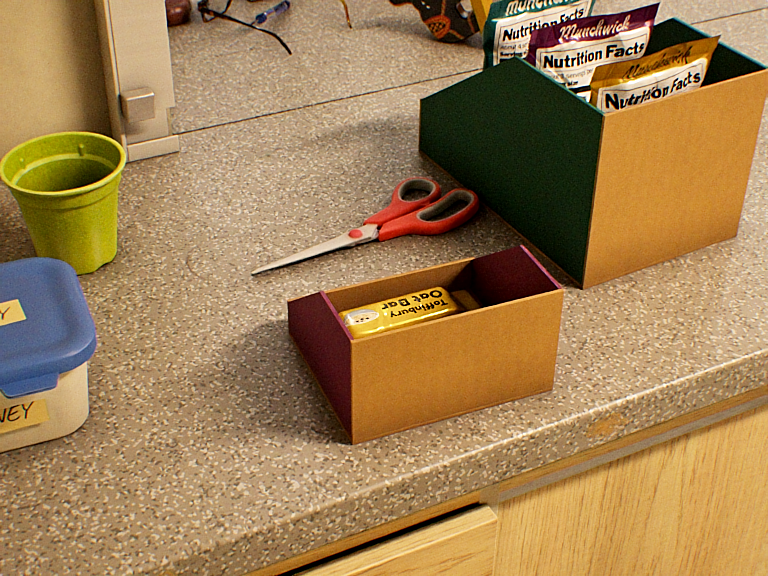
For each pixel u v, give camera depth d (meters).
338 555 0.989
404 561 0.841
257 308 0.920
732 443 1.001
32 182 0.956
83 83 1.070
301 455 0.791
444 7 1.288
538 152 0.945
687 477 0.997
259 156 1.108
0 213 1.023
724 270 0.970
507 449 0.809
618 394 0.845
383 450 0.796
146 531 0.735
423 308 0.884
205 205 1.038
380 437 0.806
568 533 0.961
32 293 0.807
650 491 0.983
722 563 1.101
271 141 1.131
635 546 1.017
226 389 0.843
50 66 1.048
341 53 1.289
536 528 0.937
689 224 0.971
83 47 1.052
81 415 0.801
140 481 0.770
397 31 1.337
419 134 1.108
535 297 0.791
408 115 1.177
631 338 0.897
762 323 0.914
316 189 1.063
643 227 0.943
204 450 0.794
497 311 0.784
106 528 0.737
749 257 0.986
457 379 0.804
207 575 0.740
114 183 0.921
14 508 0.749
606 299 0.936
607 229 0.923
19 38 1.022
